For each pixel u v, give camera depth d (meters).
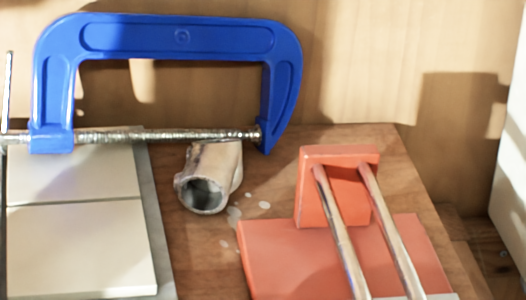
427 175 1.031
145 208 0.821
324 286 0.747
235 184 0.859
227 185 0.825
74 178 0.834
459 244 0.991
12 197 0.806
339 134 0.962
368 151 0.778
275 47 0.897
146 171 0.865
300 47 0.905
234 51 0.890
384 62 0.953
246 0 0.897
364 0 0.914
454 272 0.795
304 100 0.962
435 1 0.925
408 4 0.923
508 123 0.936
